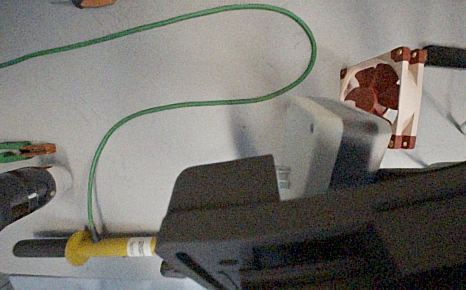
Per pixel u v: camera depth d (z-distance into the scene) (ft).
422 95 0.703
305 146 0.338
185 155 0.755
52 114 0.728
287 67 0.695
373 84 0.528
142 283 1.017
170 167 0.764
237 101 0.700
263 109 0.724
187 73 0.702
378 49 0.674
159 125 0.736
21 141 0.750
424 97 0.704
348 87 0.681
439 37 0.657
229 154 0.753
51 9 0.650
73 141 0.748
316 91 0.709
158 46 0.684
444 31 0.651
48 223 0.823
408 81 0.416
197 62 0.695
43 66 0.692
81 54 0.685
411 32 0.657
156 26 0.657
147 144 0.749
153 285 1.018
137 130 0.739
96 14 0.658
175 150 0.752
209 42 0.682
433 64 0.647
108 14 0.658
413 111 0.425
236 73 0.701
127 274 0.866
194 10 0.659
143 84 0.709
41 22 0.658
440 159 0.753
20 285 1.056
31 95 0.713
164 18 0.664
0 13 0.647
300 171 0.364
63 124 0.736
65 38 0.673
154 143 0.748
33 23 0.658
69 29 0.666
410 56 0.422
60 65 0.692
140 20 0.665
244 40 0.679
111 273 0.868
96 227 0.820
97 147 0.752
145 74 0.702
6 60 0.684
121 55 0.688
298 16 0.660
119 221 0.811
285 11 0.641
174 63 0.695
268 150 0.750
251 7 0.643
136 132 0.741
